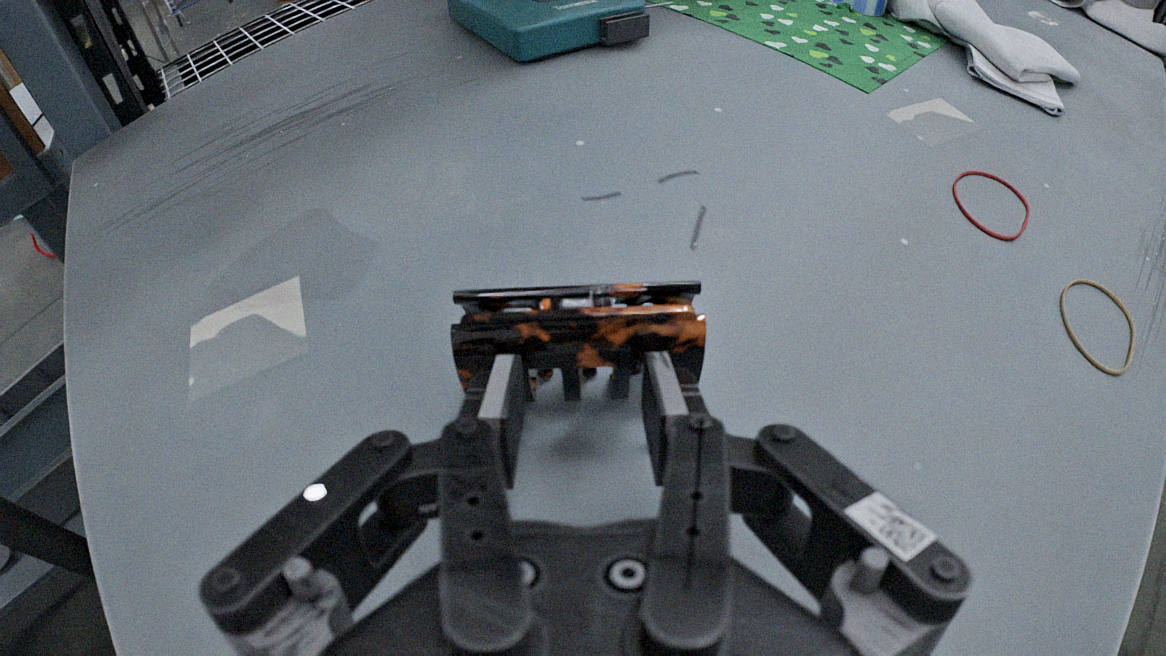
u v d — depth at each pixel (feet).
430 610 0.240
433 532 0.557
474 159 0.962
